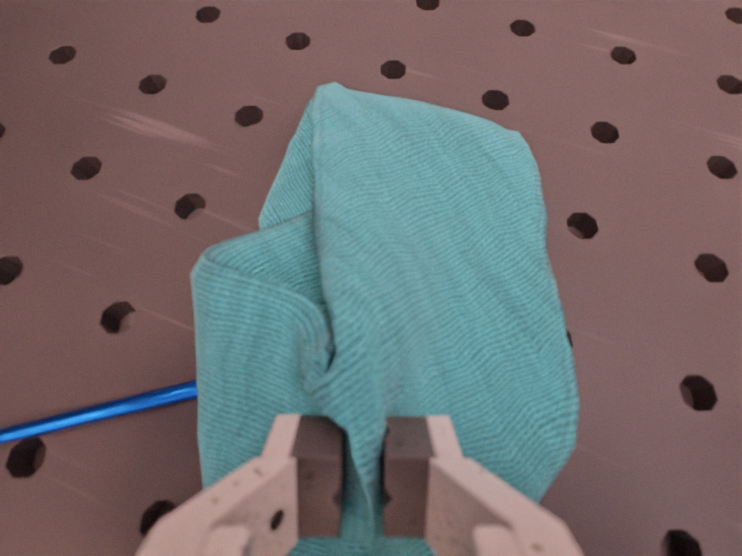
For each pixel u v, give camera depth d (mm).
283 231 139
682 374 152
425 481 81
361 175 130
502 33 216
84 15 219
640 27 218
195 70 205
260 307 109
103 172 182
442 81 203
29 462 149
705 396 154
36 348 154
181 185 180
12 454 142
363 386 88
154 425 144
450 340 121
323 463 80
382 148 140
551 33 216
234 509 66
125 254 168
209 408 115
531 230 143
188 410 146
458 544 75
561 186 181
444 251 133
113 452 141
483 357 122
